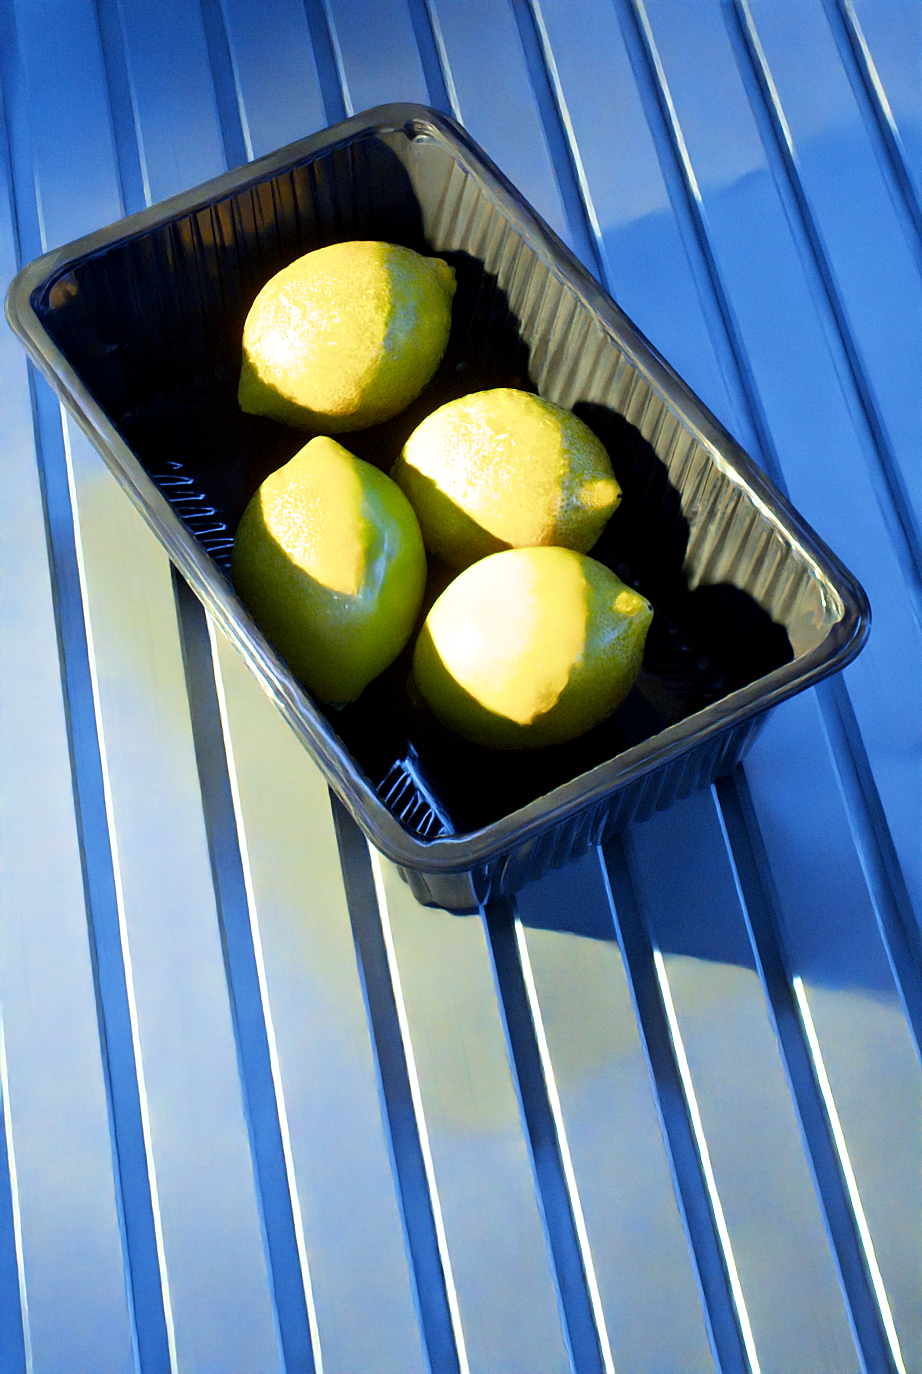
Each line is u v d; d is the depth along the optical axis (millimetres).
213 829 982
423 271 1044
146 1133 905
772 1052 918
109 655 1009
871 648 1009
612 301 1011
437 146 1059
